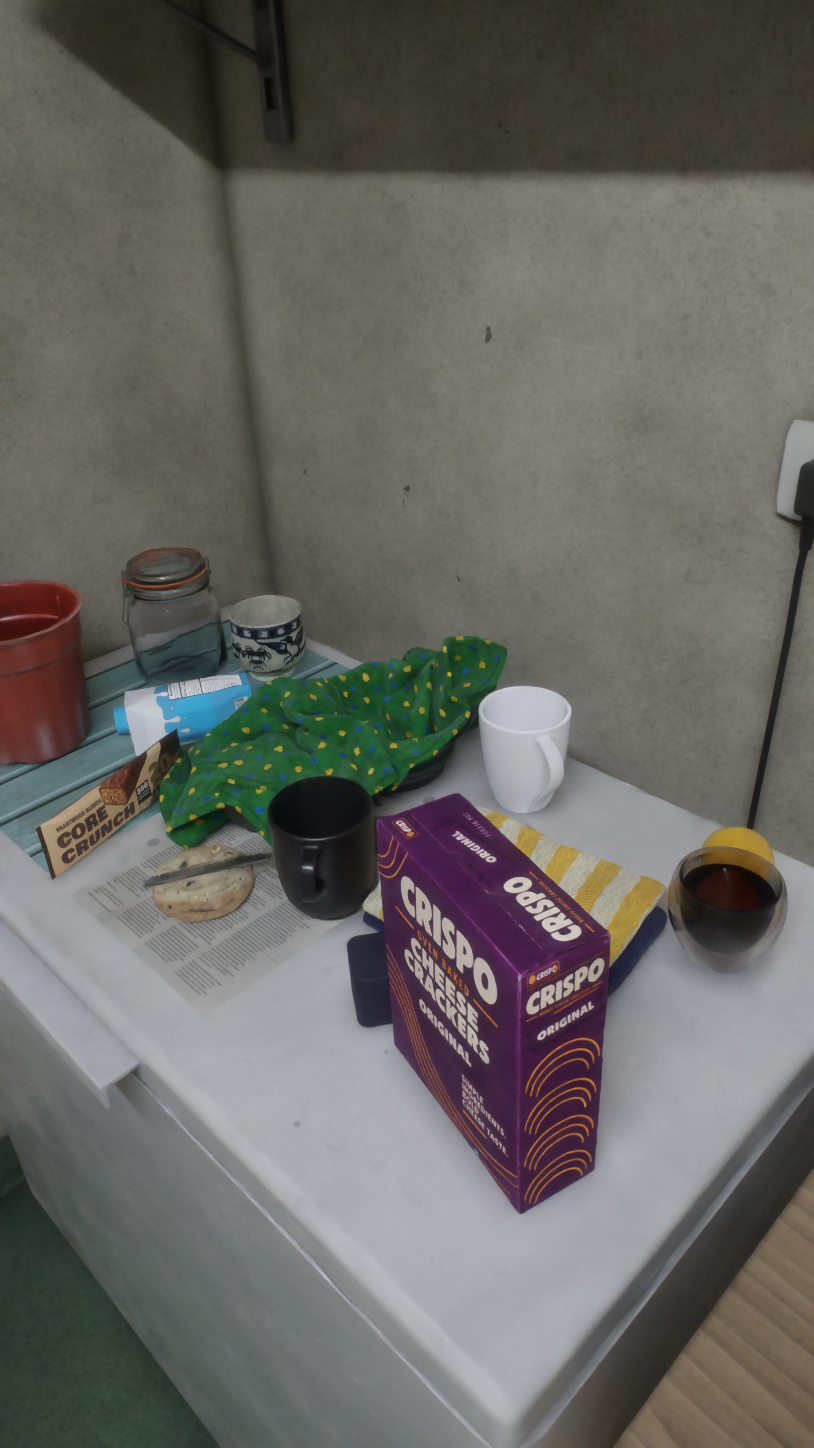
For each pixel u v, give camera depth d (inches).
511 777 37.33
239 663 48.18
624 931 31.07
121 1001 31.40
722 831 33.44
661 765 44.79
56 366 47.35
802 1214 23.26
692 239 34.23
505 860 23.45
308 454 53.93
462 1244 24.22
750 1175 28.78
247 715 39.63
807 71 29.73
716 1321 21.32
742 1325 21.23
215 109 48.40
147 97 45.99
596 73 34.31
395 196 42.67
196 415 53.62
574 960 20.95
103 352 48.75
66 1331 55.48
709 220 33.56
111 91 44.78
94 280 47.21
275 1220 27.68
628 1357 26.07
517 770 37.02
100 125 44.96
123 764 42.90
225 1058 29.32
